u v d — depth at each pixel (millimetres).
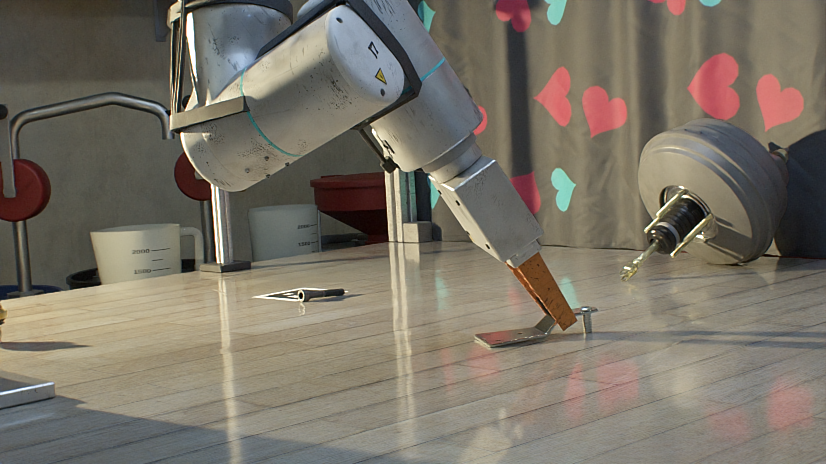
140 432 1029
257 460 924
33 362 1371
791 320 1352
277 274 2014
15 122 2478
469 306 1576
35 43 2873
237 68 1226
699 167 1707
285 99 1166
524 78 2195
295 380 1196
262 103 1178
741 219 1708
